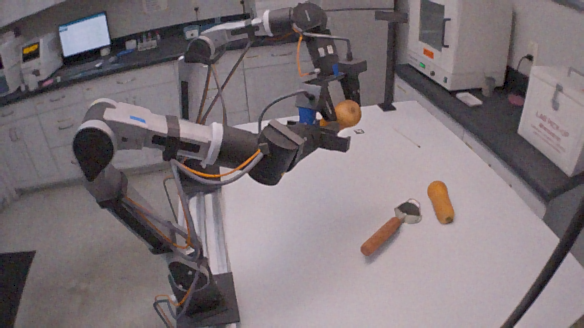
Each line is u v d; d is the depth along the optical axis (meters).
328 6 2.139
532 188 0.891
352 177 1.007
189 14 2.521
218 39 0.728
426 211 0.862
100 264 1.776
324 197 0.939
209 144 0.449
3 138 2.000
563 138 0.837
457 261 0.709
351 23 2.236
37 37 2.051
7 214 2.122
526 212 0.808
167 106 2.284
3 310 1.338
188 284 0.540
